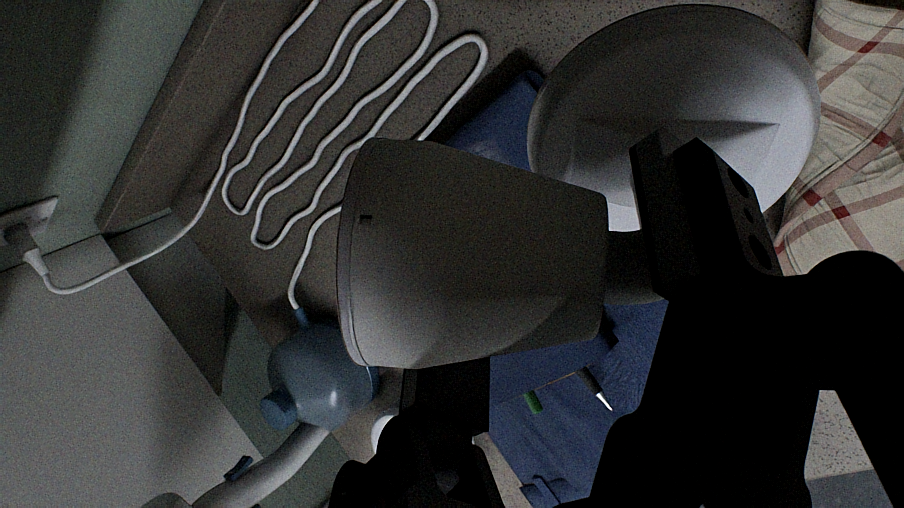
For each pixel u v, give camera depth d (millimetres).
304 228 649
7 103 429
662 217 105
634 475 80
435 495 124
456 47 459
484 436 629
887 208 352
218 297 851
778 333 84
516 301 114
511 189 117
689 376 86
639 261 121
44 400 646
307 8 519
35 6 366
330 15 516
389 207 112
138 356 724
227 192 696
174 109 552
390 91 515
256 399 1252
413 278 111
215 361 810
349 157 571
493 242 112
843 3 295
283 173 631
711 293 89
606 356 477
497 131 439
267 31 533
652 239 104
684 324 91
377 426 643
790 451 90
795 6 340
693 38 129
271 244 682
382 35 496
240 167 656
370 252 111
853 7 294
